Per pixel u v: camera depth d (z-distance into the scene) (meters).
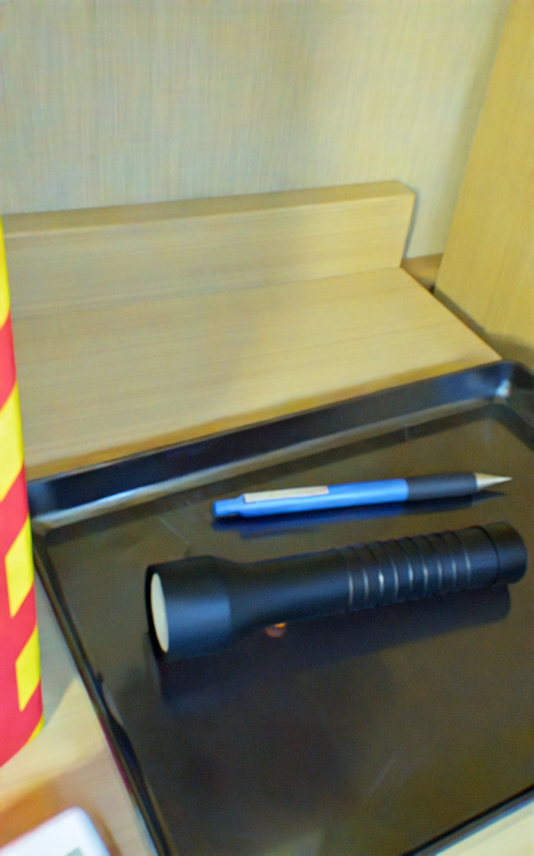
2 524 0.223
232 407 0.439
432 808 0.280
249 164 0.518
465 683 0.318
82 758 0.285
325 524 0.374
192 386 0.450
